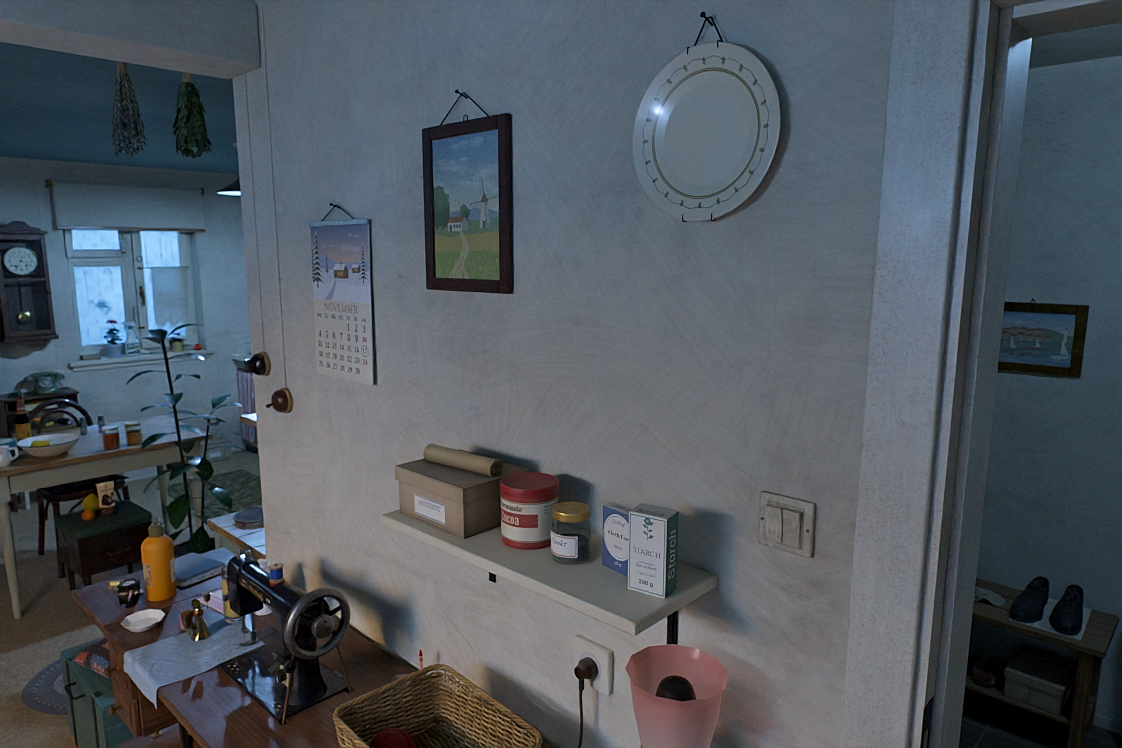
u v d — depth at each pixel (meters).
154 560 2.043
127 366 5.789
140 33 1.705
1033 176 2.664
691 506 1.148
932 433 0.878
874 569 0.946
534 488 1.208
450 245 1.464
